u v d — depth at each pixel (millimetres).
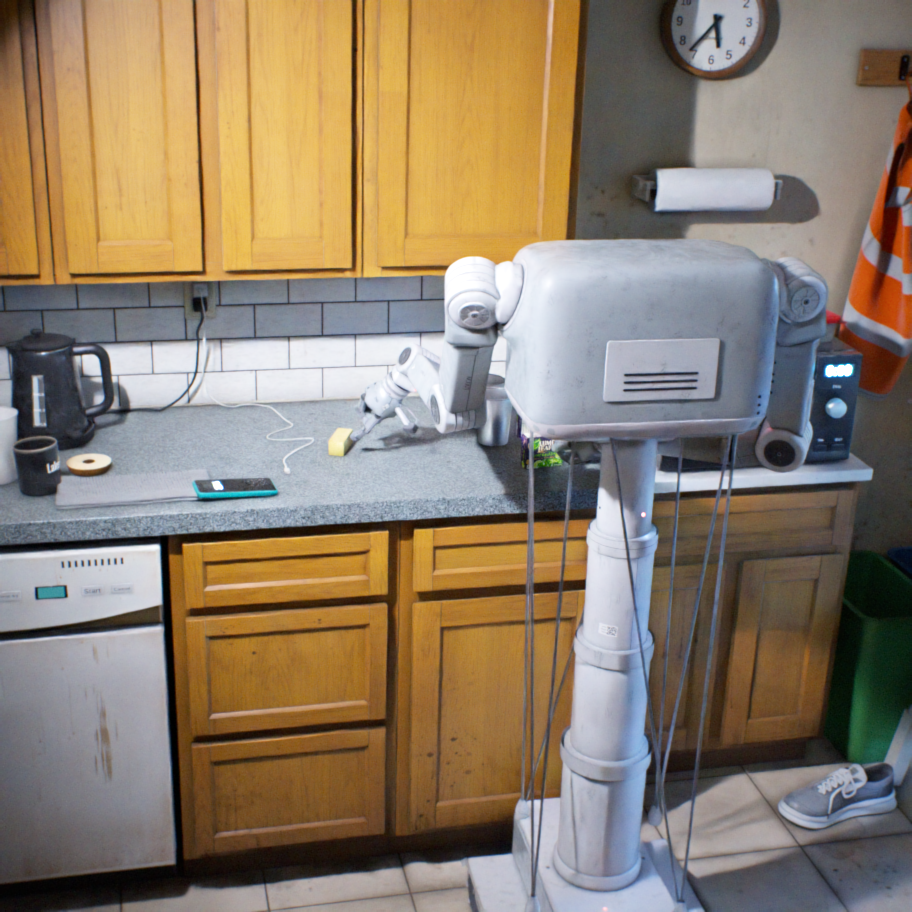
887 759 3506
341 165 2809
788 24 3250
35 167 2700
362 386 3328
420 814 3050
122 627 2751
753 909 3050
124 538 2708
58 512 2646
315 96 2757
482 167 2883
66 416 2949
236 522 2694
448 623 2894
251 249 2831
